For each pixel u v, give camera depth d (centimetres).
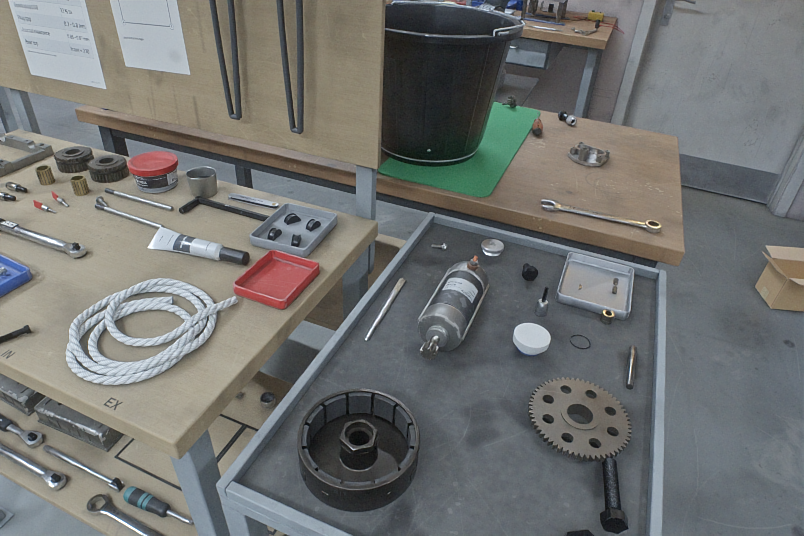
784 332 213.3
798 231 284.4
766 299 229.0
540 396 64.2
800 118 278.5
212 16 78.1
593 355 72.9
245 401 118.3
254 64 82.9
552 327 77.2
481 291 76.9
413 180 103.9
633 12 274.6
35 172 99.6
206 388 59.4
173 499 98.3
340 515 52.3
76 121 356.0
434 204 102.9
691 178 317.3
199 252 78.6
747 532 142.1
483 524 52.3
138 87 94.7
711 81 286.4
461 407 64.3
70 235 82.8
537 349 70.1
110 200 92.3
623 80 292.8
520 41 243.4
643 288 86.3
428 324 70.0
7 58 104.2
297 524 50.1
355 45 74.9
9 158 104.1
